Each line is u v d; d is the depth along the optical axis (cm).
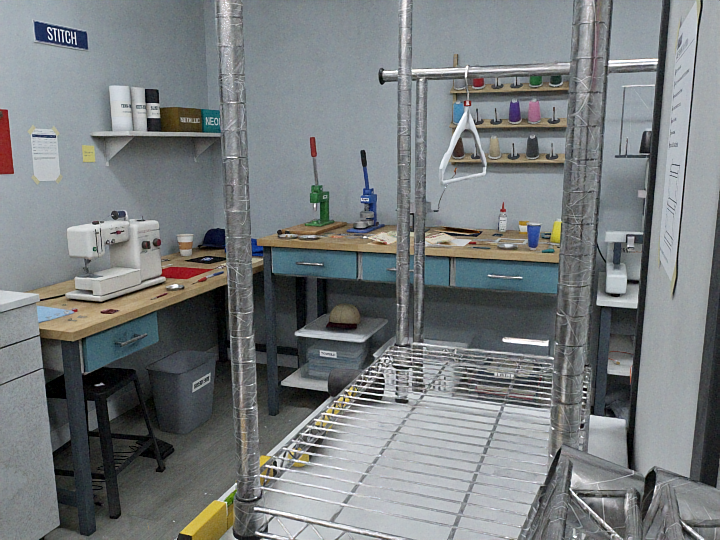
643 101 303.9
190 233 376.8
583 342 54.1
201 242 387.8
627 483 28.7
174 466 276.7
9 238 261.8
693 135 59.7
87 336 218.8
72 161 290.0
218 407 338.2
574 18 49.9
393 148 350.5
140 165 332.6
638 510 26.1
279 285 391.1
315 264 296.7
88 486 225.7
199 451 290.1
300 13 354.7
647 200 103.0
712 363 37.1
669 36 93.9
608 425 113.7
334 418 96.4
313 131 364.9
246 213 63.5
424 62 336.1
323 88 358.1
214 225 399.3
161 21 340.5
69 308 240.5
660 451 68.6
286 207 379.7
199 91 375.9
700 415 39.8
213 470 273.2
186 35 361.1
